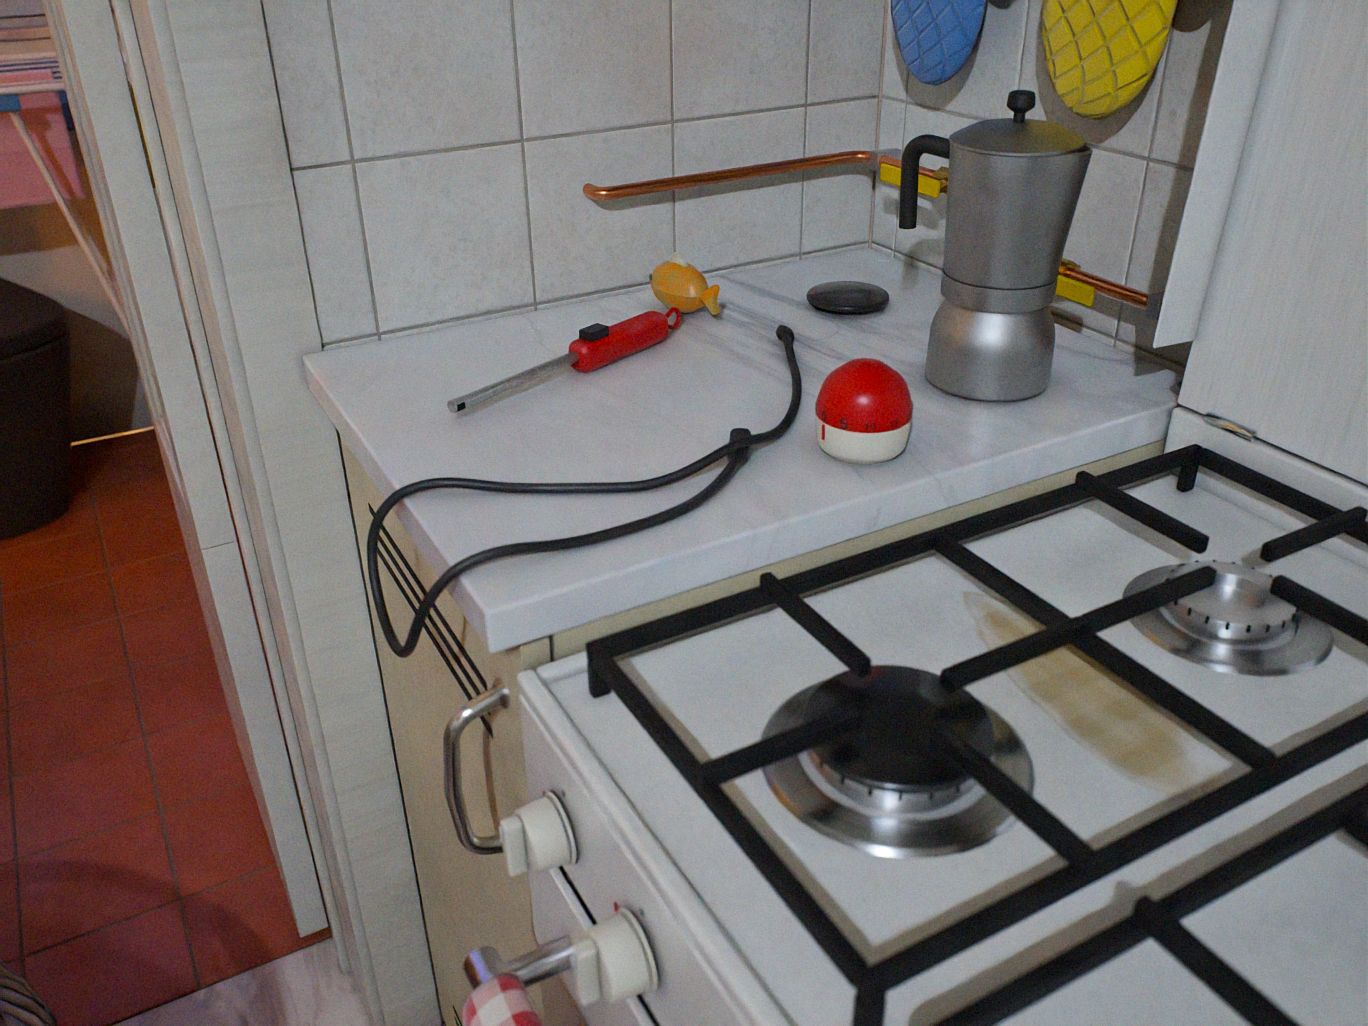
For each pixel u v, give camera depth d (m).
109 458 2.836
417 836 1.215
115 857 1.684
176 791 1.803
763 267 1.166
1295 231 0.745
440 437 0.830
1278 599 0.688
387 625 0.749
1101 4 0.845
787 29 1.082
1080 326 1.008
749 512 0.727
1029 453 0.802
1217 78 0.725
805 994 0.475
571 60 0.994
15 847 1.707
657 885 0.527
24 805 1.781
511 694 0.709
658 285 1.040
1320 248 0.732
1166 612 0.710
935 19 0.999
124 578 2.351
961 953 0.491
